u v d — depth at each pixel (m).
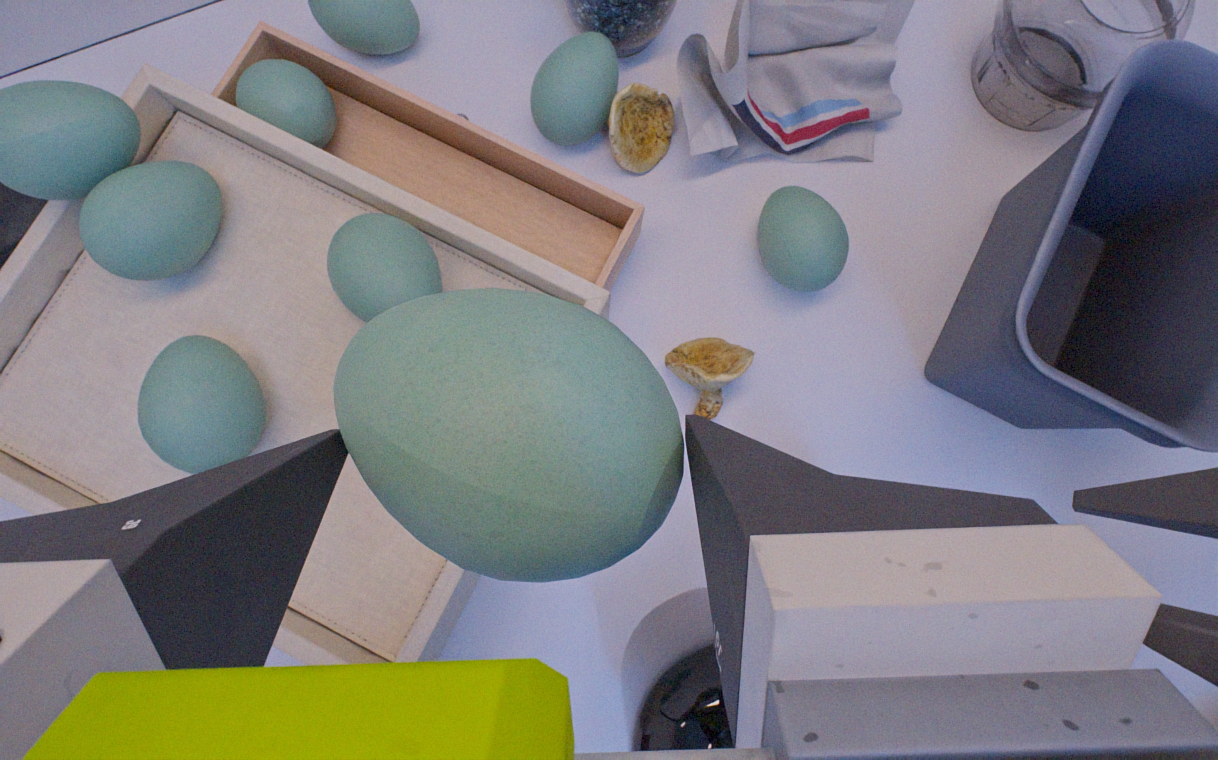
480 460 0.104
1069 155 0.391
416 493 0.110
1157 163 0.396
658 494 0.115
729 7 0.500
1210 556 0.439
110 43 0.487
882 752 0.058
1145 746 0.057
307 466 0.118
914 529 0.074
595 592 0.429
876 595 0.062
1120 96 0.344
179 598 0.082
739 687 0.081
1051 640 0.062
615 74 0.437
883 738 0.059
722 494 0.087
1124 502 0.087
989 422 0.451
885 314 0.462
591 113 0.436
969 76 0.493
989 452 0.448
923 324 0.462
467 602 0.427
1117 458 0.448
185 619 0.083
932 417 0.451
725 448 0.106
